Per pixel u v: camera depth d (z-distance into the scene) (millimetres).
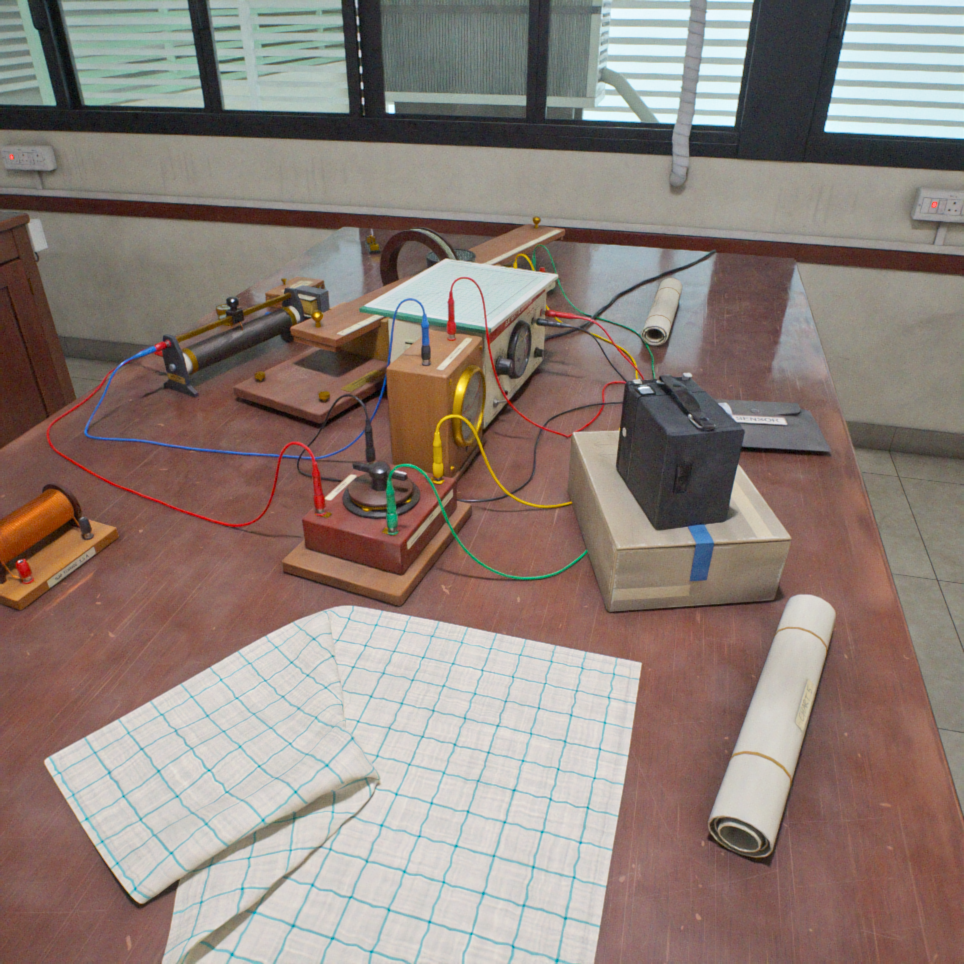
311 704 721
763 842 605
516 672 775
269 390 1256
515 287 1242
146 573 907
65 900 578
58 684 761
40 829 628
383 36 2906
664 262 1942
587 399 1292
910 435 2886
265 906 574
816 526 987
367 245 2038
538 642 810
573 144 2654
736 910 574
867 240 2573
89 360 3653
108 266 3378
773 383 1346
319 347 1266
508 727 717
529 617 845
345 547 888
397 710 734
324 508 911
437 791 659
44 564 895
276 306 1659
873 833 626
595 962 543
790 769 642
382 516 891
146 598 870
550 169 2721
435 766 681
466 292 1221
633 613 850
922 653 2038
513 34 2803
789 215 2608
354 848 615
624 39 3428
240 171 3004
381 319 1318
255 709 733
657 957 546
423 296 1205
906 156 2428
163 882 577
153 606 859
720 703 742
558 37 2769
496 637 817
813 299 2730
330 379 1291
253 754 675
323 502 889
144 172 3104
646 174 2652
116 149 3081
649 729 716
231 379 1358
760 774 626
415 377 983
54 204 3268
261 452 1144
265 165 2967
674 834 627
